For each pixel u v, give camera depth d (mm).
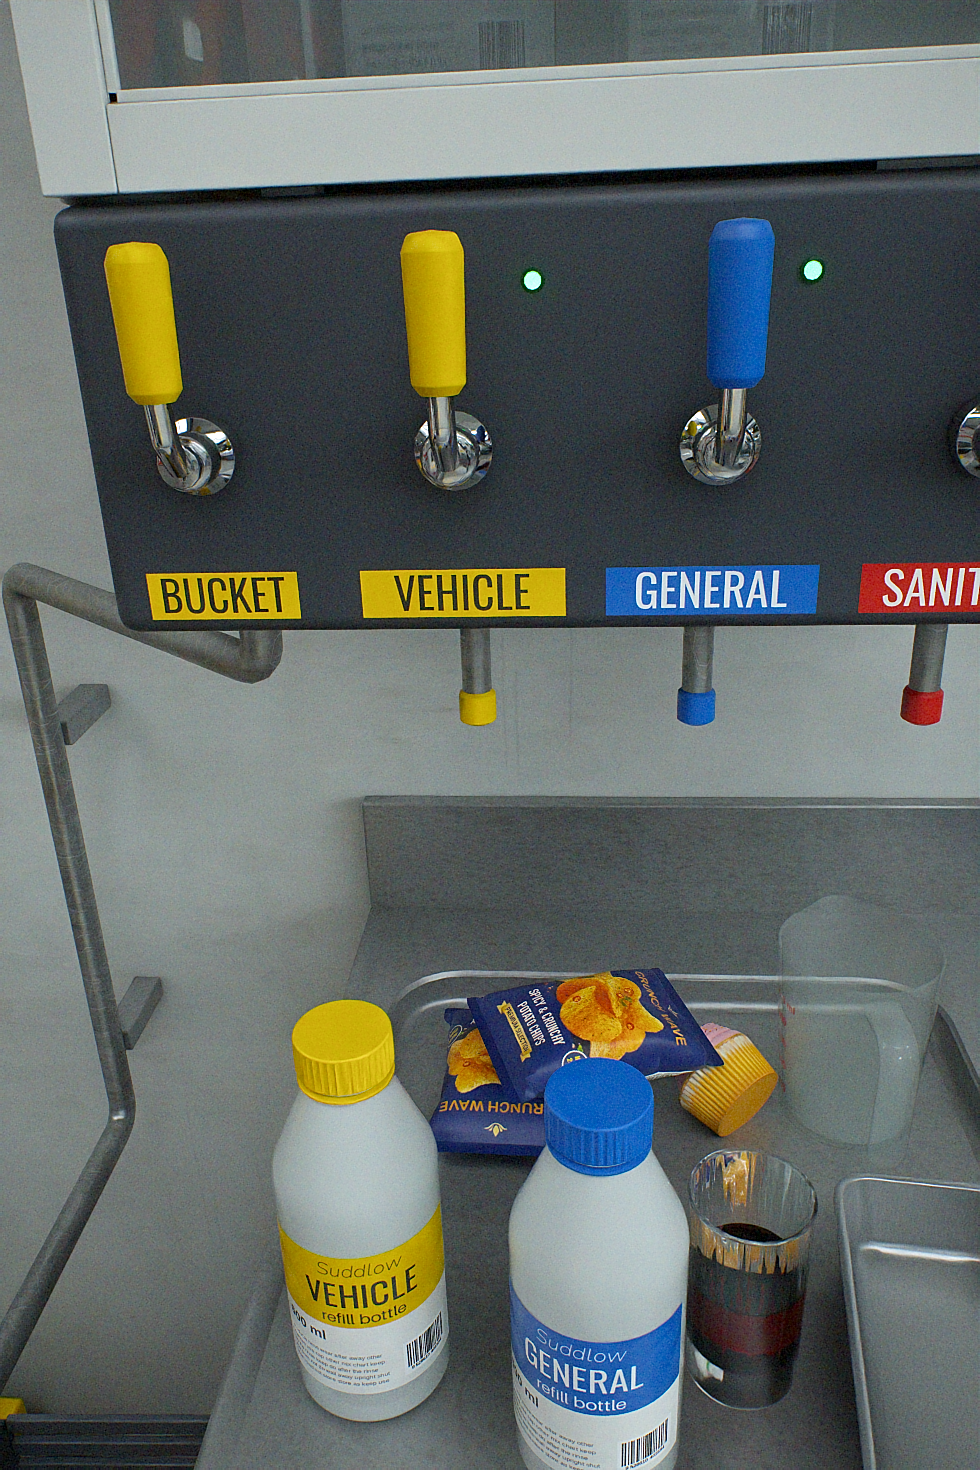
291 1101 1078
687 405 479
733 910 935
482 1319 596
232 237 467
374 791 939
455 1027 792
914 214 443
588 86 435
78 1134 1116
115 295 423
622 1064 470
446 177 452
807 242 450
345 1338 520
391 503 505
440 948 904
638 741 902
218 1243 1160
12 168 773
